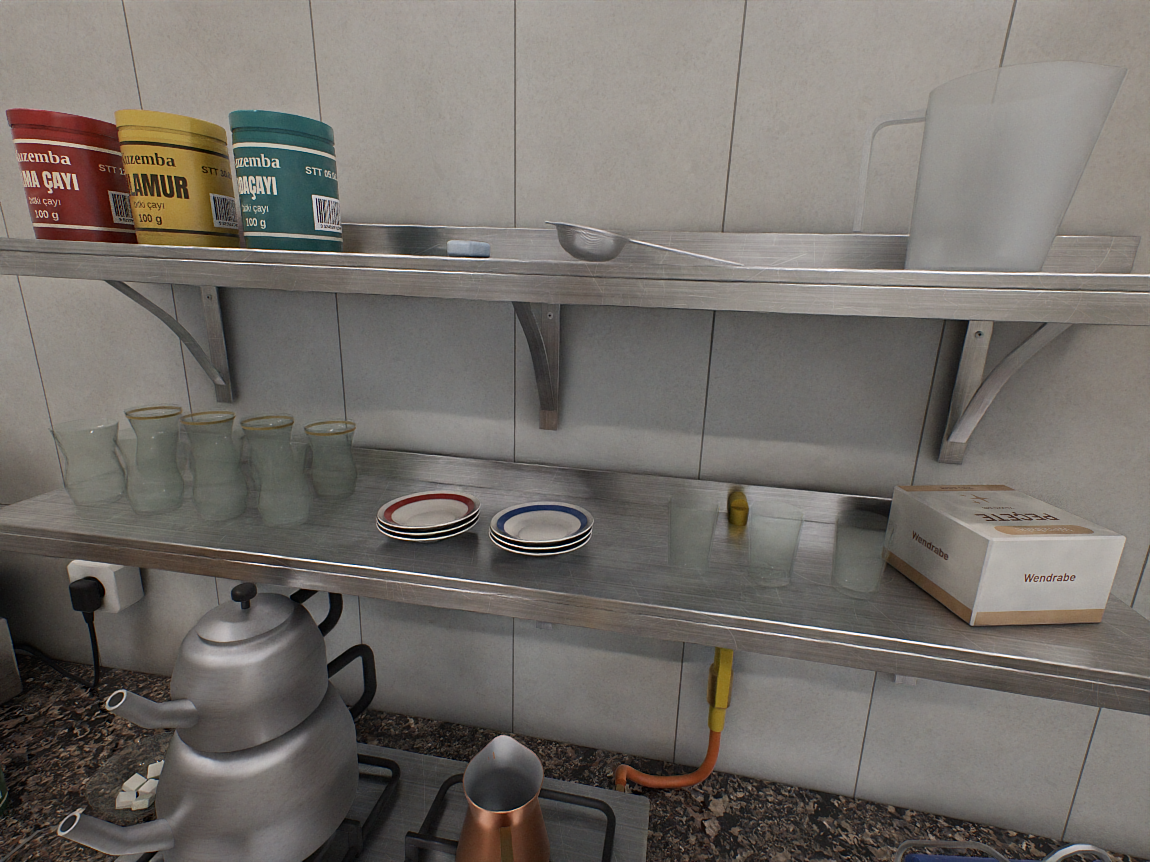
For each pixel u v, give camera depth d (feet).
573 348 2.406
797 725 2.655
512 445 2.570
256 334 2.668
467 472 2.591
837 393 2.256
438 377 2.554
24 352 2.932
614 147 2.183
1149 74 1.853
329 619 2.274
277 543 2.022
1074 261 1.966
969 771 2.552
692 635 1.721
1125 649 1.614
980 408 2.039
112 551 2.060
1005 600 1.665
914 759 2.587
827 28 1.970
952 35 1.914
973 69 1.926
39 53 2.519
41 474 3.113
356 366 2.615
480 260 1.555
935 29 1.918
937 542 1.798
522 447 2.563
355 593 1.914
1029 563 1.640
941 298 1.374
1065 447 2.158
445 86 2.242
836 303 1.418
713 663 2.535
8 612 3.418
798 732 2.663
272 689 1.810
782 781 2.743
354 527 2.161
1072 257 1.964
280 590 3.021
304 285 1.670
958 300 1.368
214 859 1.796
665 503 2.451
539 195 2.277
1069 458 2.164
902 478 2.292
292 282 1.674
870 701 2.557
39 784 2.643
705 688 2.697
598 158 2.203
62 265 1.802
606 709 2.830
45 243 1.793
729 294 1.458
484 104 2.232
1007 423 2.172
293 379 2.692
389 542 2.053
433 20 2.192
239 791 1.794
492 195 2.311
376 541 2.057
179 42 2.394
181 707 1.722
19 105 2.597
